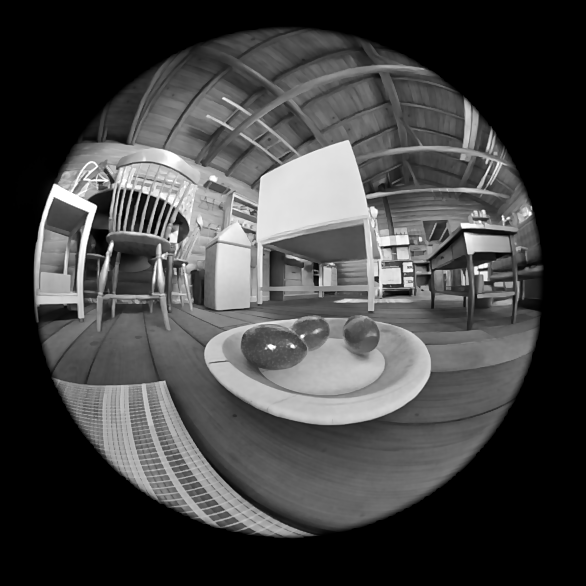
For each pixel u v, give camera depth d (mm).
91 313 450
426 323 610
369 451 92
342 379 226
